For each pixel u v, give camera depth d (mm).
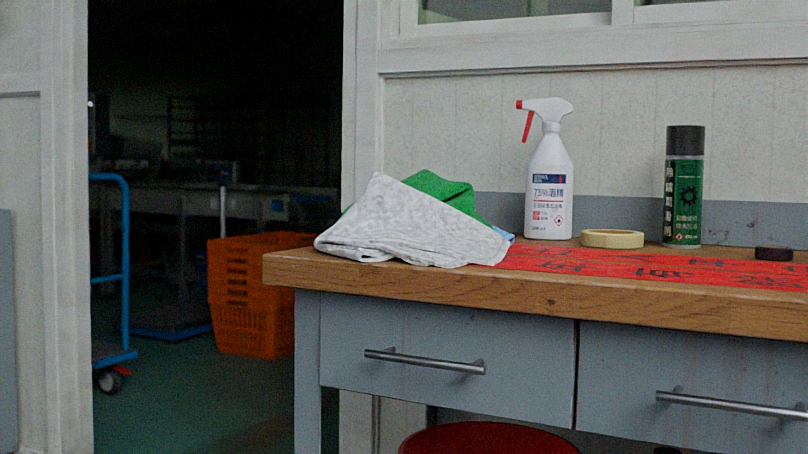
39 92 2139
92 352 2925
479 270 948
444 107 1571
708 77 1332
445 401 993
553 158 1333
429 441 1320
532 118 1355
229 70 9380
